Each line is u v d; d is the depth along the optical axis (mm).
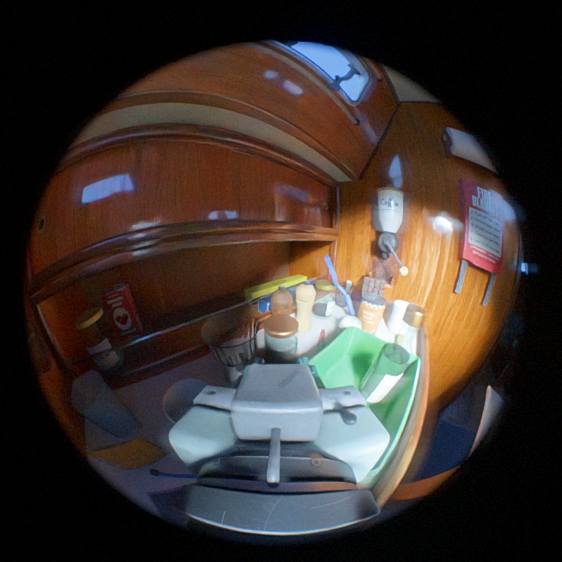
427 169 193
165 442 109
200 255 501
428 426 397
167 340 330
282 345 292
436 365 320
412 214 317
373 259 478
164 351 291
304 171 357
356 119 175
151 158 123
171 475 56
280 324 286
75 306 153
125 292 278
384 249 372
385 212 328
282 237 352
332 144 247
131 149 84
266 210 341
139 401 159
